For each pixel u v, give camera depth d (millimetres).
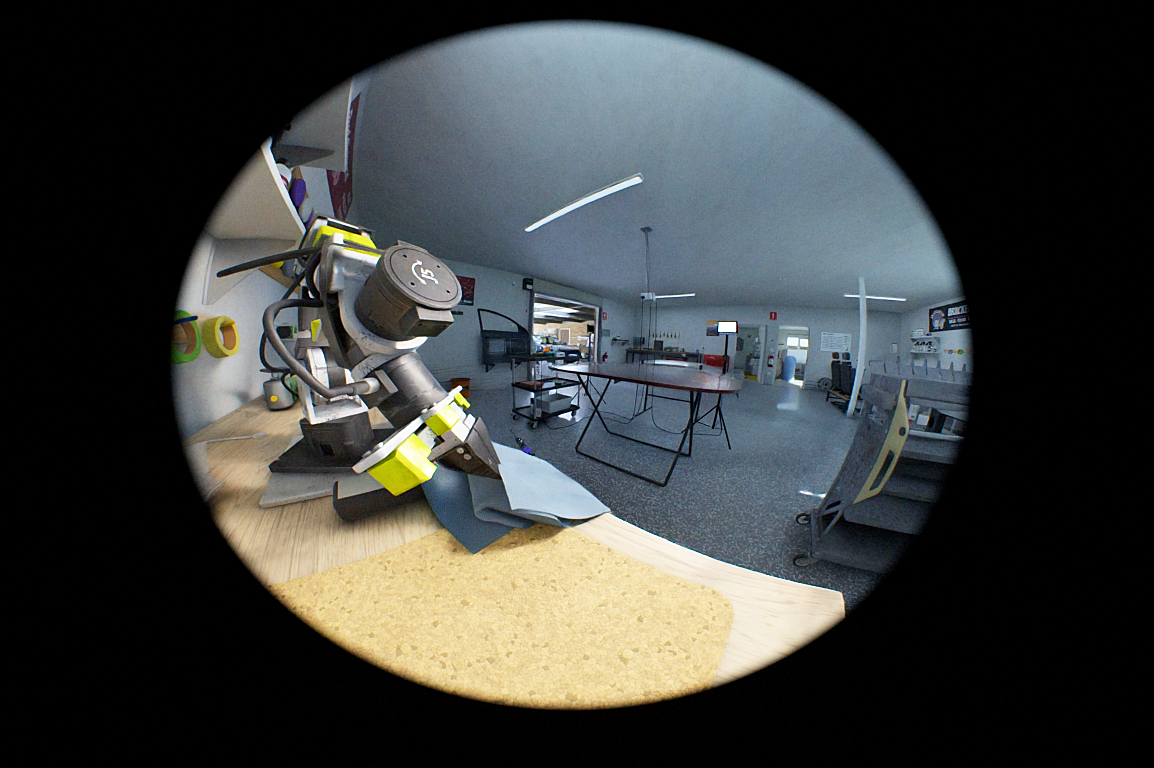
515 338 3972
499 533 135
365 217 1414
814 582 276
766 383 4981
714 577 84
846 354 2215
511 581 90
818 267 1944
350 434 183
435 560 95
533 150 983
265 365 103
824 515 542
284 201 122
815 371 3989
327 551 67
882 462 287
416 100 388
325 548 68
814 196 823
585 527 153
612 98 526
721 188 1165
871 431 413
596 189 1464
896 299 1608
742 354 9345
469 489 180
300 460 139
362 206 1223
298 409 298
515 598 77
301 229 214
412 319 95
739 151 721
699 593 72
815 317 3870
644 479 1332
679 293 5031
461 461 144
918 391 223
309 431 151
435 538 117
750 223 1547
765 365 4993
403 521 128
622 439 2046
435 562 93
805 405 2824
